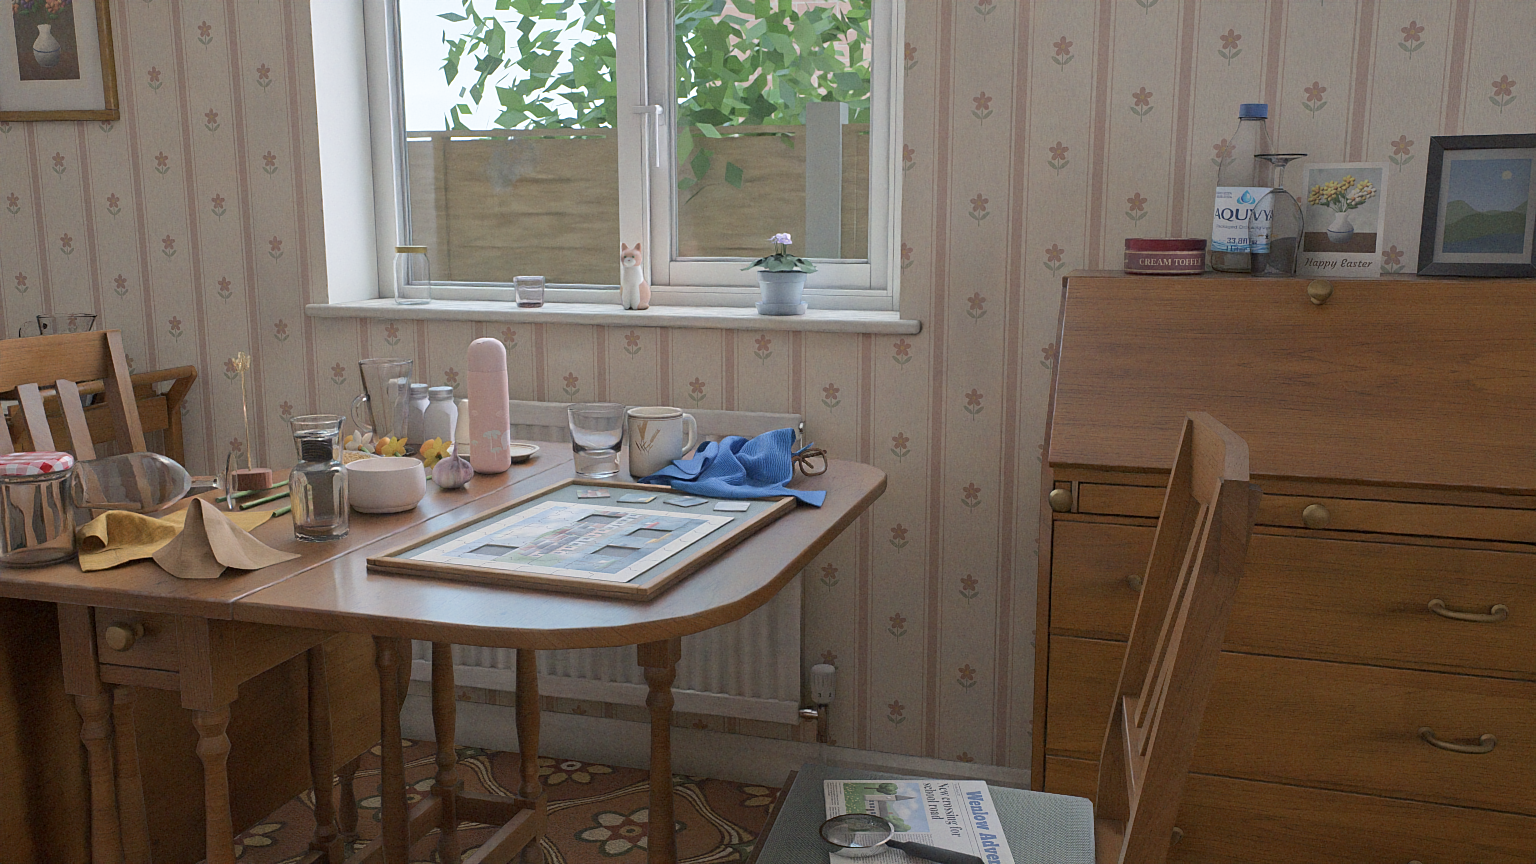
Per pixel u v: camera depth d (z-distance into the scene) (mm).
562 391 2682
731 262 2744
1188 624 1179
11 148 2984
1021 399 2411
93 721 1563
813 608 2598
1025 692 2499
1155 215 2292
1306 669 1910
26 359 2304
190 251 2890
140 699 1797
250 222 2834
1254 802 1962
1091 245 2331
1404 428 1857
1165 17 2237
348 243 2863
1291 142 2211
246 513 1751
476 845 2434
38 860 1654
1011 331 2396
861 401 2500
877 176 2623
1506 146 2015
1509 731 1844
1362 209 2054
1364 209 2052
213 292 2890
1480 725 1854
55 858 1678
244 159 2812
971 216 2384
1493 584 1819
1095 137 2300
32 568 1501
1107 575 1971
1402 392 1885
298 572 1483
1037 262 2363
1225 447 1309
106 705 1563
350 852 2412
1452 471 1810
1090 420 1975
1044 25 2295
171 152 2863
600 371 2650
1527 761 1844
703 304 2754
